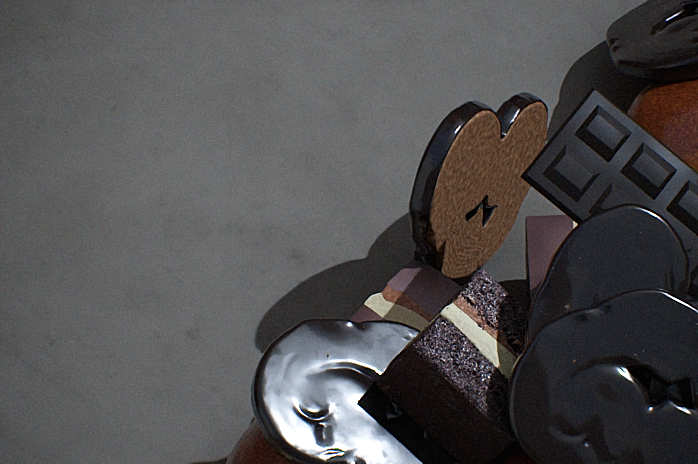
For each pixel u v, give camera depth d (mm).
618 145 1046
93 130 1290
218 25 1341
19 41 1343
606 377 1003
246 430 1081
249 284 1207
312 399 1028
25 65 1329
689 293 1039
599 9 1328
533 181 1038
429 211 1096
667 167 1049
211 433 1144
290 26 1336
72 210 1251
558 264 1018
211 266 1217
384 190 1245
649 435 1002
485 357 1026
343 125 1280
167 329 1190
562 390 1000
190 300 1202
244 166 1264
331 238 1225
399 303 1112
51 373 1176
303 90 1300
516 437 998
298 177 1256
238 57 1322
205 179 1259
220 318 1193
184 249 1226
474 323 1033
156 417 1153
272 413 1017
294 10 1345
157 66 1321
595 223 1021
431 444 1042
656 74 1204
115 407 1159
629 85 1286
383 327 1063
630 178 1046
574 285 1017
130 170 1268
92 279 1217
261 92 1302
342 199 1243
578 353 1002
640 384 1006
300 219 1235
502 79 1296
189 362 1175
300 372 1032
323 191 1248
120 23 1348
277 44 1327
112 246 1231
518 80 1294
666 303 1009
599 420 1001
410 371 1021
